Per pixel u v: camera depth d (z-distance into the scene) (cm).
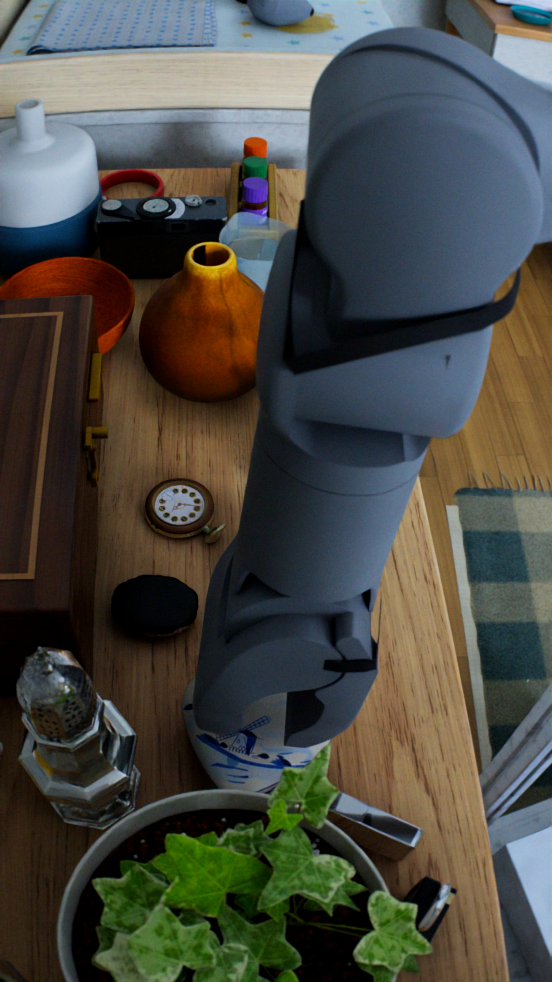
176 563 59.3
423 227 21.6
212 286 61.0
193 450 65.8
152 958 27.0
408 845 43.8
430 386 27.2
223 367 63.0
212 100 92.8
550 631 156.1
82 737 39.1
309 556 33.2
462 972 42.3
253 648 36.3
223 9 112.1
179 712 52.3
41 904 43.4
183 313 61.9
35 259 75.1
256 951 30.7
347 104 21.4
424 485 177.2
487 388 197.0
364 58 22.8
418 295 23.8
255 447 32.8
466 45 23.2
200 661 41.4
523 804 134.0
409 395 27.4
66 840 46.2
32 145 70.5
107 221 73.2
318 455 29.9
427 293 23.7
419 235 21.8
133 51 90.9
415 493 64.7
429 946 32.0
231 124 96.2
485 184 20.7
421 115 19.7
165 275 78.6
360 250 22.6
